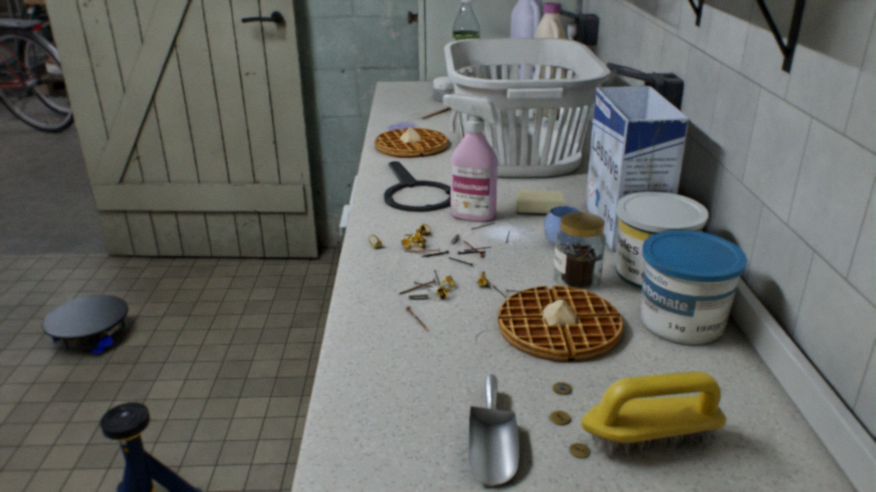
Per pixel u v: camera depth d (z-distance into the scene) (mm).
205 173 2960
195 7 2658
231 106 2825
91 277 3004
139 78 2766
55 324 2481
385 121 1915
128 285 2942
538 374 927
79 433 2150
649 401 817
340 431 833
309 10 2773
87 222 3494
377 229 1318
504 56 1799
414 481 763
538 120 1466
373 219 1358
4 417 2217
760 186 1037
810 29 895
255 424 2180
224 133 2877
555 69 1840
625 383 772
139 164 2954
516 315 1023
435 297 1101
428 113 1979
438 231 1309
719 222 1184
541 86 1412
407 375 927
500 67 2307
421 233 1291
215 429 2162
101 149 2929
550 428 835
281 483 1965
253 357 2489
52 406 2262
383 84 2267
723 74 1156
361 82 2903
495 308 1071
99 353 2516
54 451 2082
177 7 2640
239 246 3117
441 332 1015
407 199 1442
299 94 2793
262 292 2885
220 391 2323
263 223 3054
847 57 819
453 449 805
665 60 1431
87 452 2077
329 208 3150
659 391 768
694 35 1276
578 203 1419
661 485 755
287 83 2775
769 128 1006
